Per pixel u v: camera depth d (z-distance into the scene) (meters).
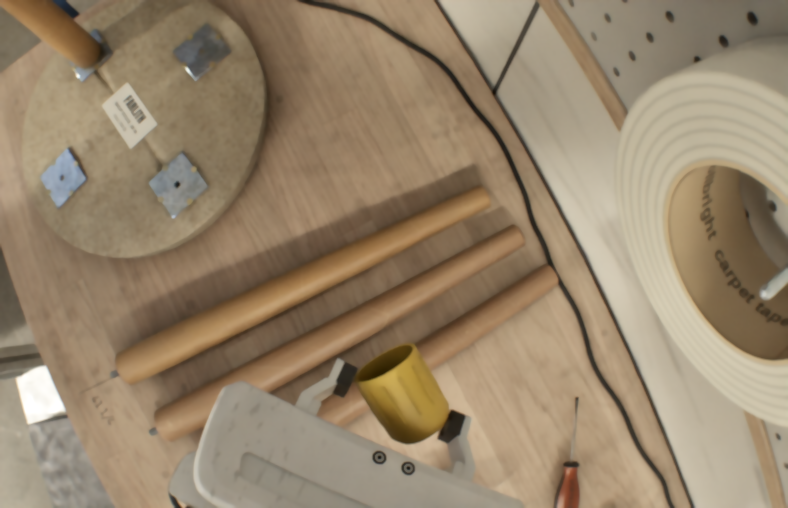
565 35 0.331
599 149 0.435
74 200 0.559
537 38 0.435
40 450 1.204
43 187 0.561
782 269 0.133
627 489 0.559
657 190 0.198
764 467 0.309
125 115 0.565
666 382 0.513
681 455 0.546
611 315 0.591
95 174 0.561
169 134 0.563
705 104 0.153
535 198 0.584
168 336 0.542
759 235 0.241
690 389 0.461
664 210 0.199
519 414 0.568
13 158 0.595
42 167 0.563
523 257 0.580
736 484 0.425
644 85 0.283
